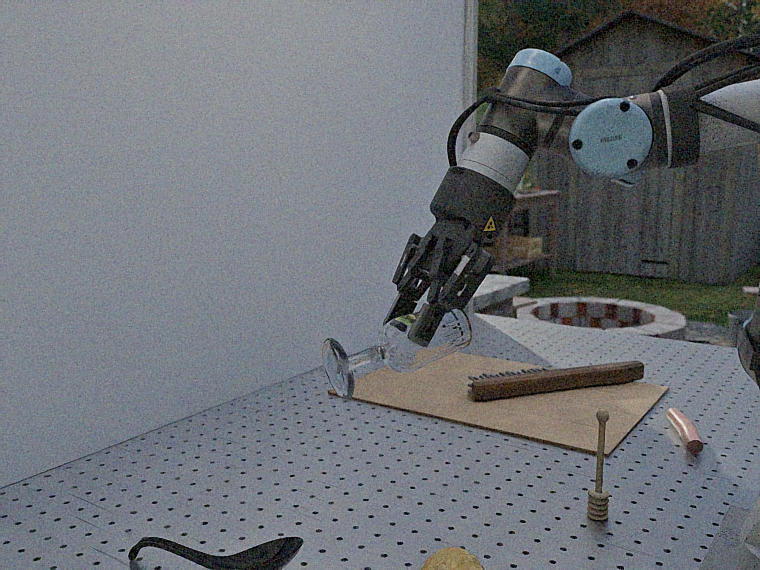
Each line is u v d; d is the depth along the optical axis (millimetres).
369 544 680
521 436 927
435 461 859
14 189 783
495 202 693
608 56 7189
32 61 786
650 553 663
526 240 6954
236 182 1041
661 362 1248
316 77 1159
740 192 6903
